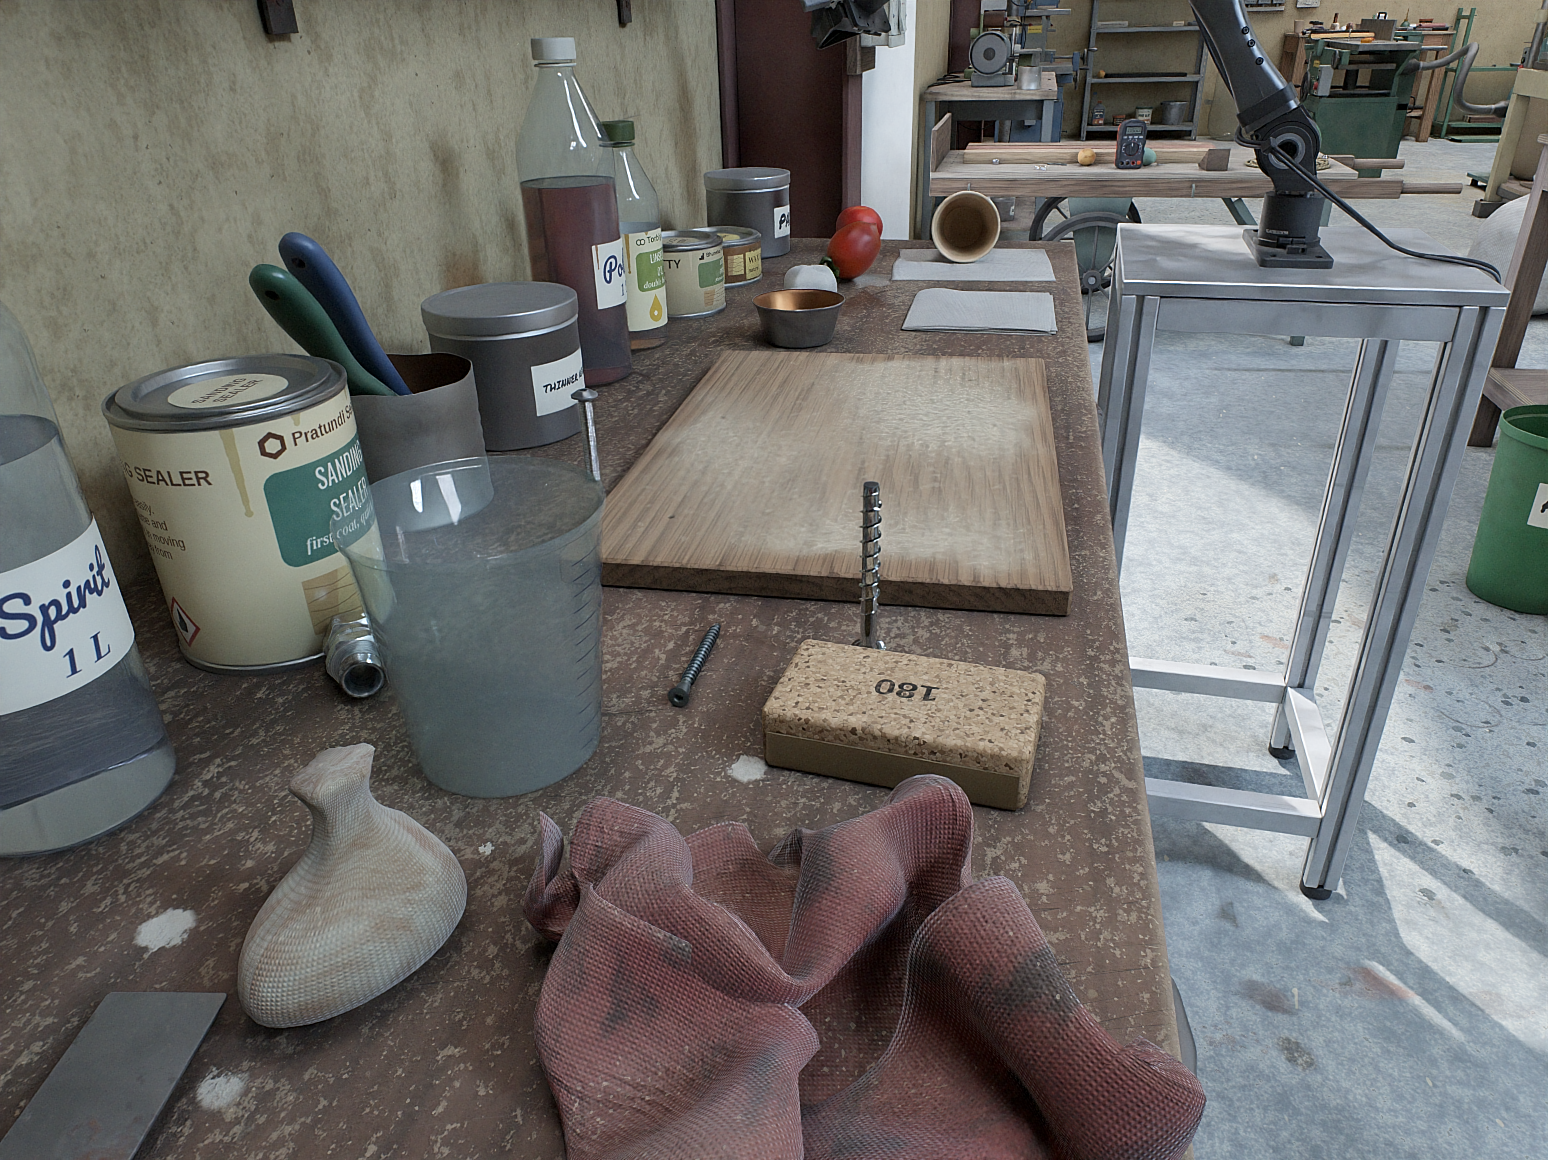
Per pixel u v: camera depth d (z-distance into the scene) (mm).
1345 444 1481
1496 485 2091
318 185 769
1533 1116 1167
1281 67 9507
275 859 411
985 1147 271
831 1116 300
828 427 774
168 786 453
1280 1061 1236
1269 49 9546
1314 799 1452
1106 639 538
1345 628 2084
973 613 565
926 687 453
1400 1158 1129
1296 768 1707
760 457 724
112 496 613
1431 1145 1140
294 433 493
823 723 435
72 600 391
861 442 745
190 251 656
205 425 470
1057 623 554
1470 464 2798
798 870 385
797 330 1010
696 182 1640
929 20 4811
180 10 634
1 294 537
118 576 622
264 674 529
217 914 386
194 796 447
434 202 921
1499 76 9270
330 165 780
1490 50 9200
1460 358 1108
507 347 762
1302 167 1162
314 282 596
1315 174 1247
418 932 346
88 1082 317
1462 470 2764
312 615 527
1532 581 2081
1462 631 2063
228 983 358
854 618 564
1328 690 1898
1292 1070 1225
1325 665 1970
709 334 1080
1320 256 1195
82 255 581
